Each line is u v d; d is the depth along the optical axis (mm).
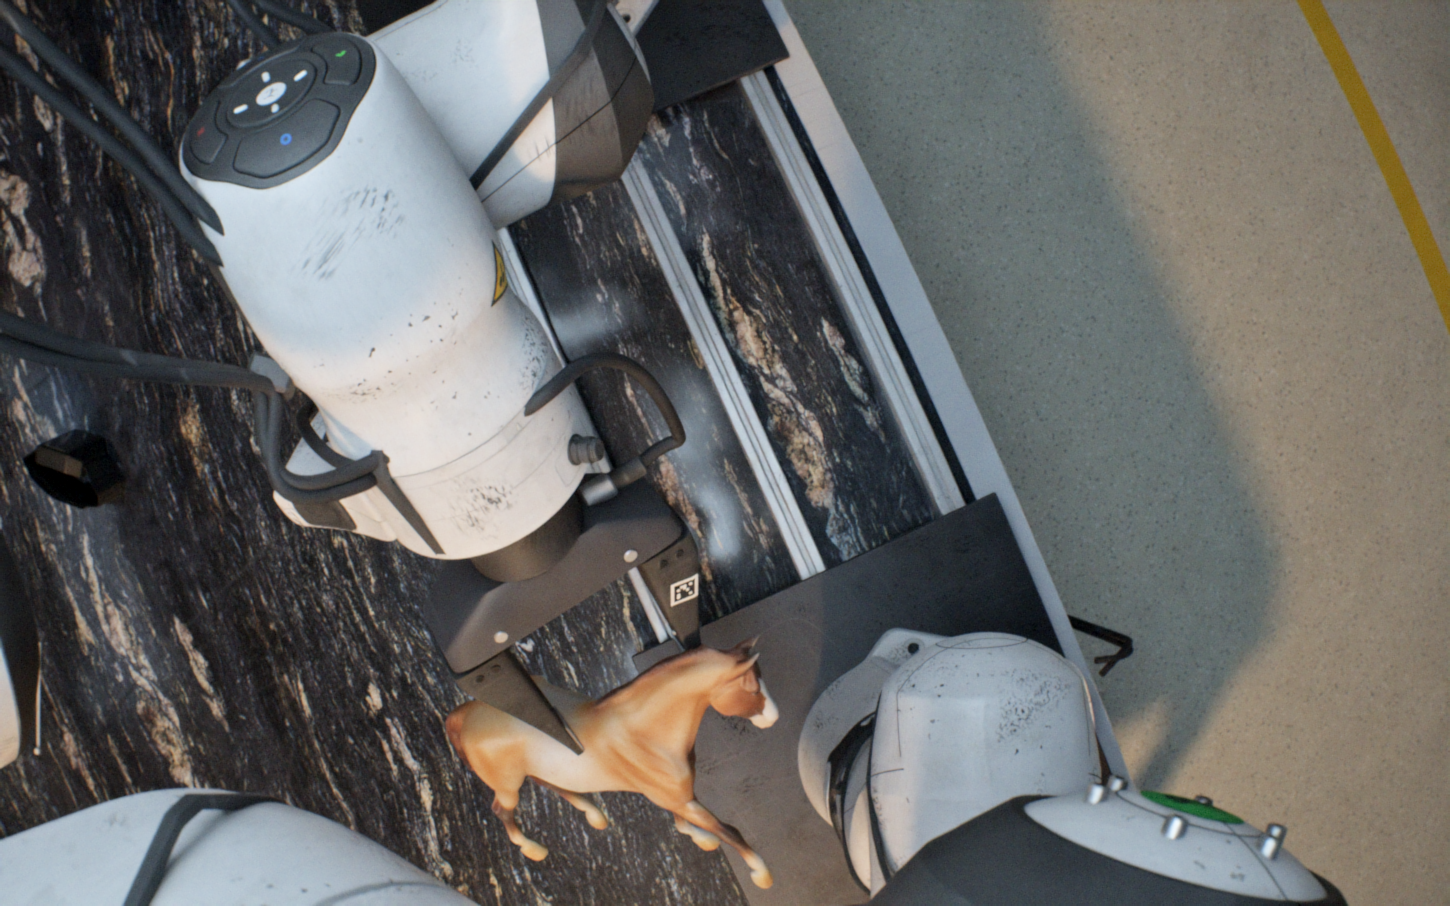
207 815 222
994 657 512
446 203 357
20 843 213
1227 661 1708
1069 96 1737
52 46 275
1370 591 1712
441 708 896
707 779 869
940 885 206
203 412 904
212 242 341
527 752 588
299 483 374
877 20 1740
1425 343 1725
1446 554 1713
